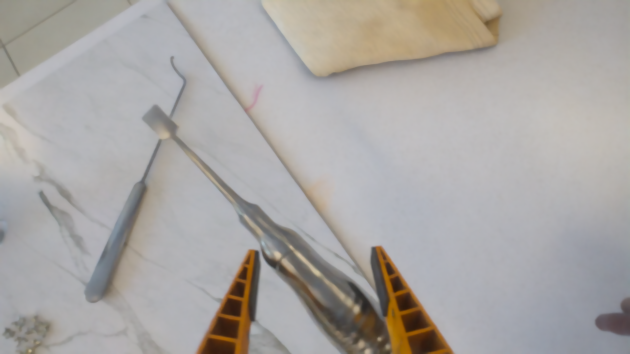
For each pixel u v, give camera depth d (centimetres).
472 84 32.3
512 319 27.4
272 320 28.6
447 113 31.9
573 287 27.6
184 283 29.9
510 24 33.4
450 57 33.1
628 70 31.4
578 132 30.5
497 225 29.2
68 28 131.7
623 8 32.9
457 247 29.0
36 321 30.0
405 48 31.9
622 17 32.7
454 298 28.1
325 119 32.7
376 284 16.7
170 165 32.6
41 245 31.8
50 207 32.6
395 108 32.4
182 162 32.5
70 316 30.0
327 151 31.9
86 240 31.5
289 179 31.3
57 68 36.6
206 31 36.1
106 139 33.8
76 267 31.0
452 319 27.8
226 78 34.6
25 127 34.8
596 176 29.5
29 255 31.6
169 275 30.1
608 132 30.2
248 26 35.8
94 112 34.6
